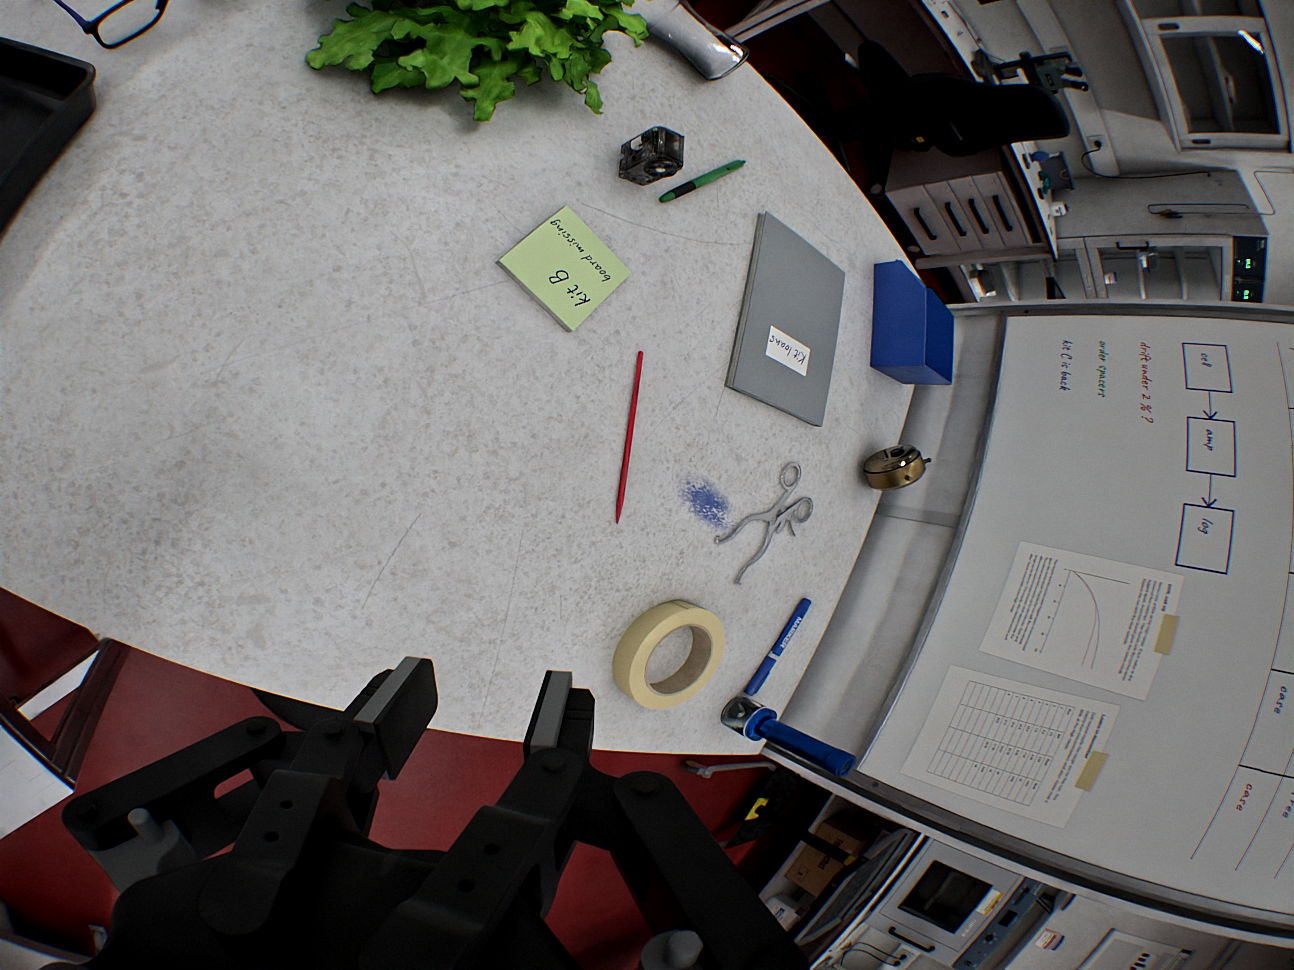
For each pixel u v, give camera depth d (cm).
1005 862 30.9
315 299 27.2
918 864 150.7
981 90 90.1
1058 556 44.0
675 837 7.4
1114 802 26.1
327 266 27.1
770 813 180.2
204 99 19.7
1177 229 108.9
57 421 19.3
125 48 14.7
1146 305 42.9
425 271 30.5
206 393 24.5
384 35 21.5
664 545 44.4
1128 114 101.8
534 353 35.6
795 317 49.0
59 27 10.4
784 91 144.0
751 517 49.6
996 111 94.1
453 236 31.1
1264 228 70.8
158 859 5.3
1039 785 33.4
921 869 148.1
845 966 168.4
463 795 120.3
